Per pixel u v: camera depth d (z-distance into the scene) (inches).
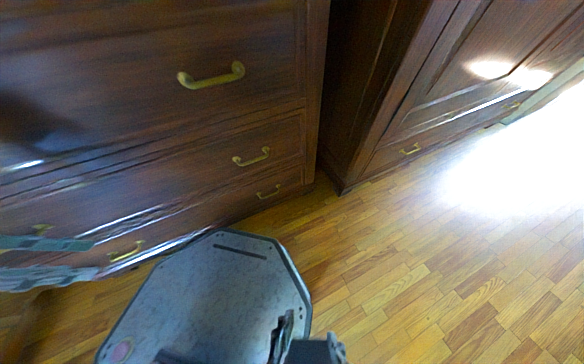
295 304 13.16
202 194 17.04
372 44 11.56
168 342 12.17
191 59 8.17
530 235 24.70
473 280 21.70
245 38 8.45
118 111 8.53
